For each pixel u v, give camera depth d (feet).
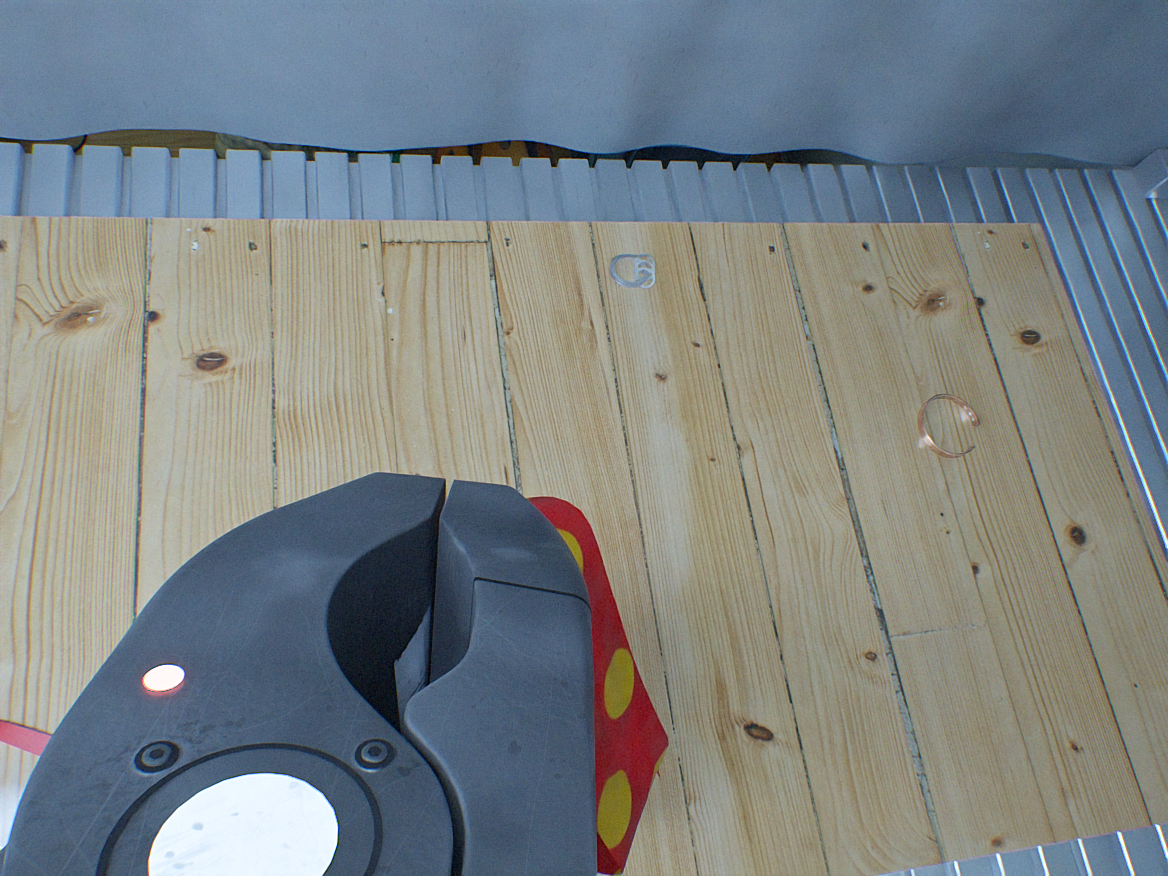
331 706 0.363
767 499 2.370
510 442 2.278
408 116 2.432
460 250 2.457
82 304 2.181
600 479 2.292
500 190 2.565
